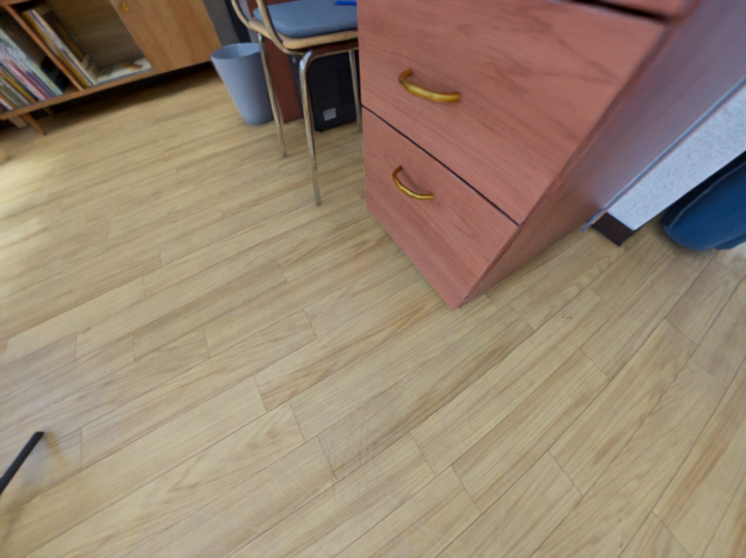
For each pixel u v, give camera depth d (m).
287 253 0.695
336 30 0.460
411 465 0.431
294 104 1.066
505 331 0.562
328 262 0.675
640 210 0.614
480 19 0.197
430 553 0.364
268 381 0.513
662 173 0.541
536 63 0.179
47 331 0.577
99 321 0.590
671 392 0.477
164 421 0.470
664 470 0.407
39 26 0.935
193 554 0.364
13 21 0.976
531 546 0.363
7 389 0.499
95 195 0.875
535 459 0.428
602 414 0.462
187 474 0.423
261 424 0.470
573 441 0.440
